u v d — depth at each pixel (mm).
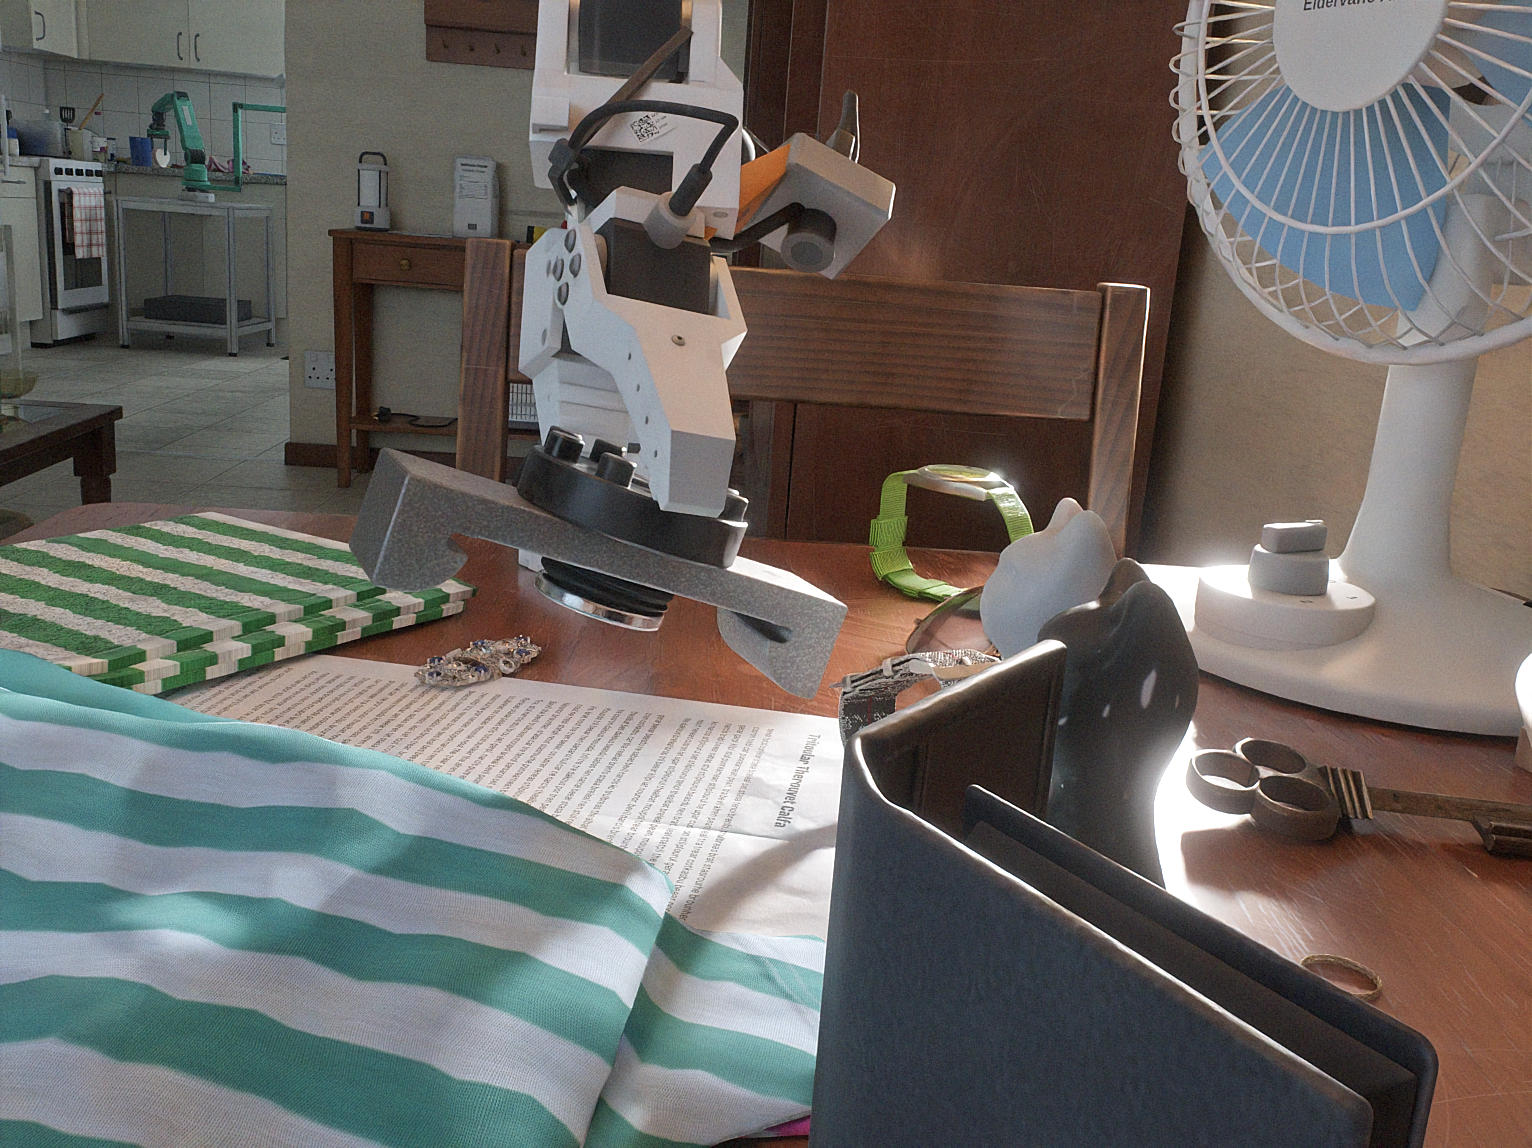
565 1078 245
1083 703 253
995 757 228
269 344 7805
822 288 851
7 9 7207
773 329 853
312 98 4412
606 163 394
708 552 354
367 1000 251
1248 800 432
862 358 857
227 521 653
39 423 2721
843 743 440
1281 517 1149
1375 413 1002
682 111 342
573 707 494
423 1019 248
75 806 303
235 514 736
